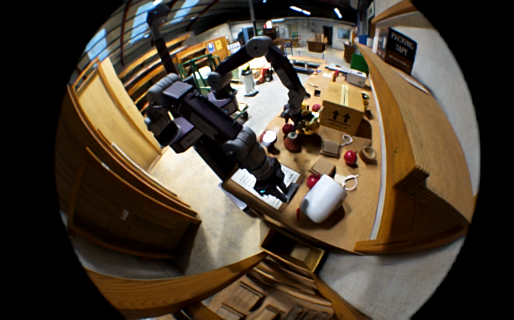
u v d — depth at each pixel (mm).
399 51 164
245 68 2405
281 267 678
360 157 648
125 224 578
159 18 169
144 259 660
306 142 768
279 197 426
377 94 841
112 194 478
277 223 1140
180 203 1209
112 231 429
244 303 271
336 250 732
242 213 1449
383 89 118
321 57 4966
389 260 216
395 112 81
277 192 401
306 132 717
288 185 625
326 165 610
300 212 549
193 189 1705
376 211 472
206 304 695
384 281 165
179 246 1228
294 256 1095
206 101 253
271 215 559
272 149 770
